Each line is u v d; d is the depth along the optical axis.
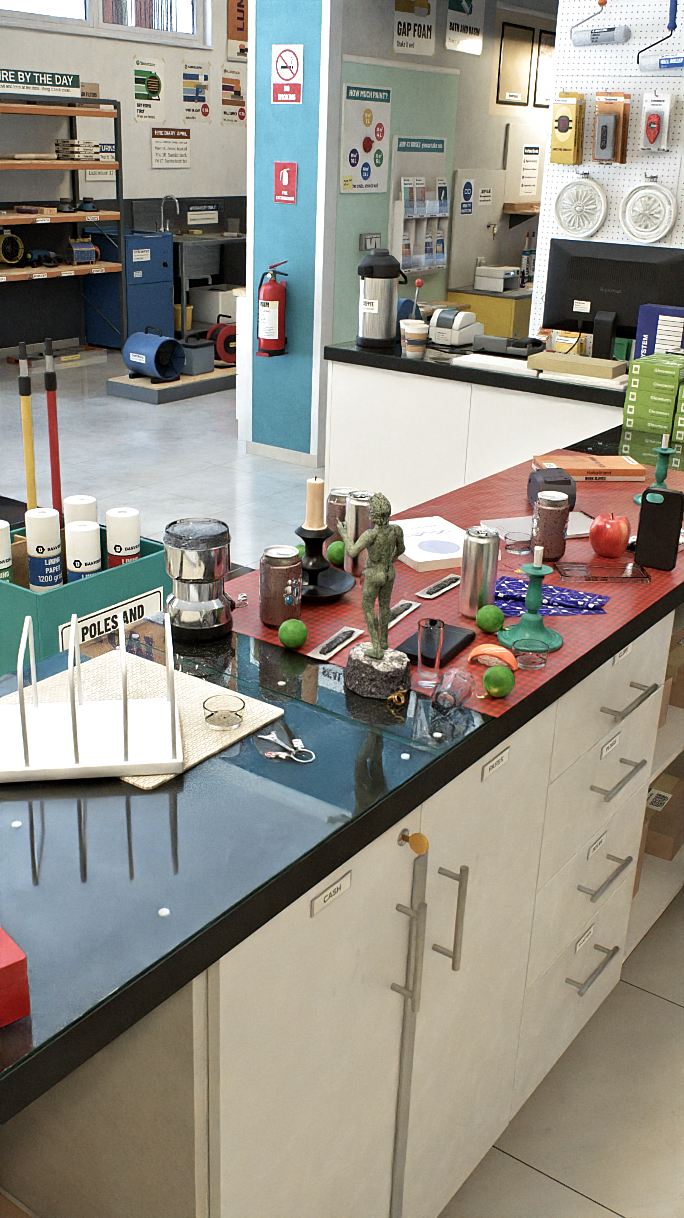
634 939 2.652
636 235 5.279
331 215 6.286
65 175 9.640
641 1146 2.238
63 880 1.241
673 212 5.142
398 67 6.452
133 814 1.365
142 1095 1.355
